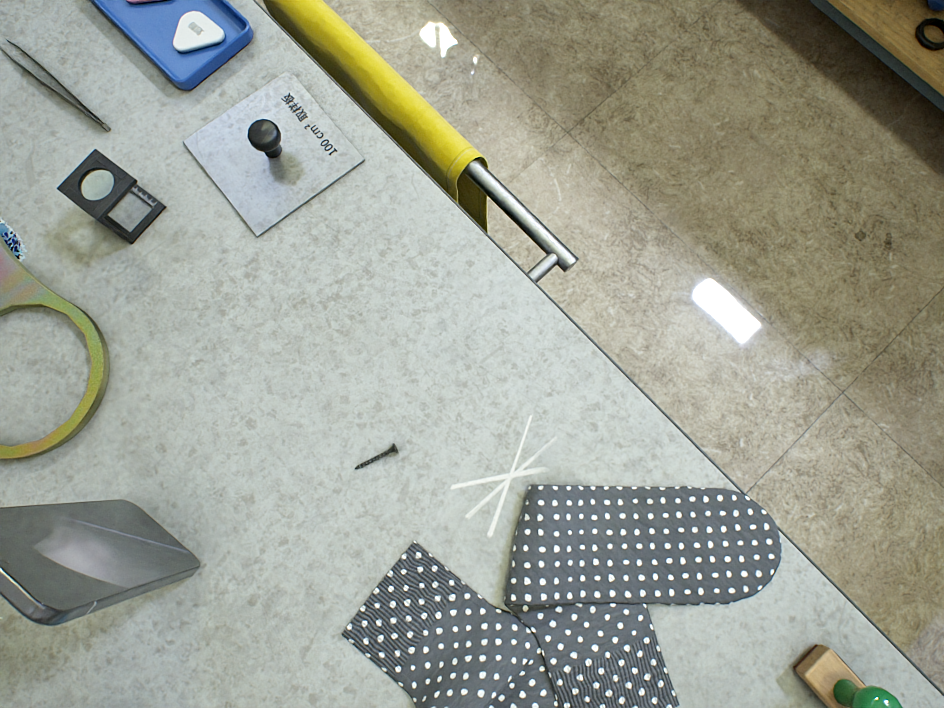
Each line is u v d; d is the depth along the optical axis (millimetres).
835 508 1186
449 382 427
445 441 419
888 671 390
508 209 497
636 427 421
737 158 1338
